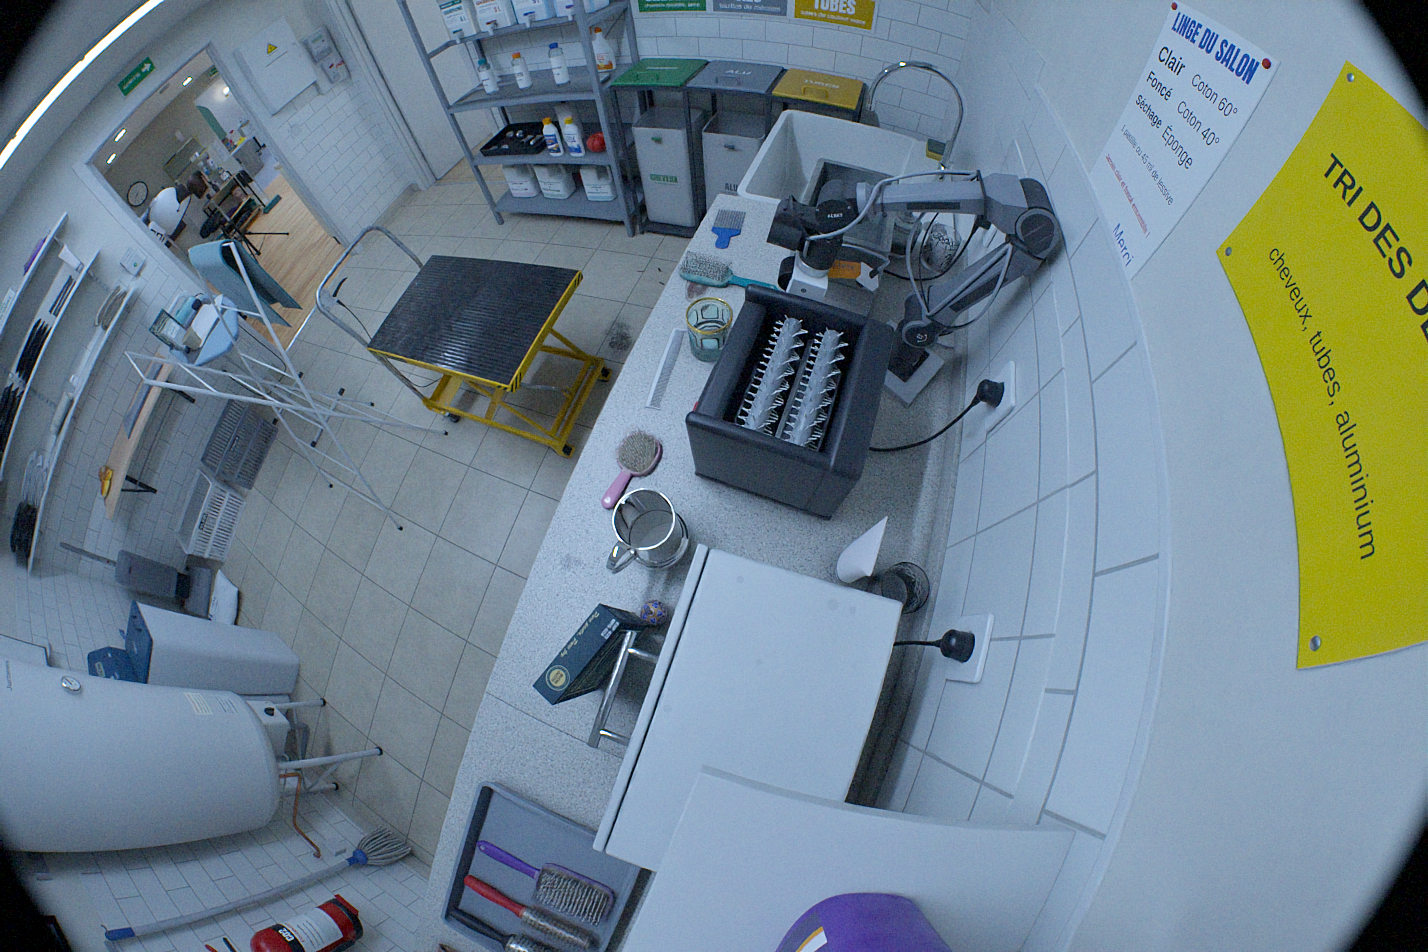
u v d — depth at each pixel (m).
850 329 0.637
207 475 1.619
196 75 1.354
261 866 0.584
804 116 1.260
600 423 0.814
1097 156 0.337
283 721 0.970
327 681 1.452
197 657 0.901
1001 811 0.266
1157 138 0.215
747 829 0.199
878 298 0.892
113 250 0.710
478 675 1.478
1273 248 0.108
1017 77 0.570
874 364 0.588
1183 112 0.166
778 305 0.652
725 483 0.739
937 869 0.177
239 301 0.953
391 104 1.991
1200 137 0.155
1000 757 0.310
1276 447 0.121
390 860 1.020
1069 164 0.407
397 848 1.088
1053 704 0.277
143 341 1.094
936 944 0.116
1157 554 0.217
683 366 0.848
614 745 0.612
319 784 1.222
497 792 0.578
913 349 0.733
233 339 1.079
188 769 0.476
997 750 0.320
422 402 1.768
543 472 1.767
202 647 0.940
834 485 0.574
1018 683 0.337
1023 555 0.414
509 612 1.566
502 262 1.370
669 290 0.923
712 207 1.024
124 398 1.042
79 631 0.549
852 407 0.566
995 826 0.188
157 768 0.374
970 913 0.160
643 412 0.817
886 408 0.796
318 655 1.496
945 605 0.578
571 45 1.518
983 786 0.311
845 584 0.687
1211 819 0.083
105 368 0.871
